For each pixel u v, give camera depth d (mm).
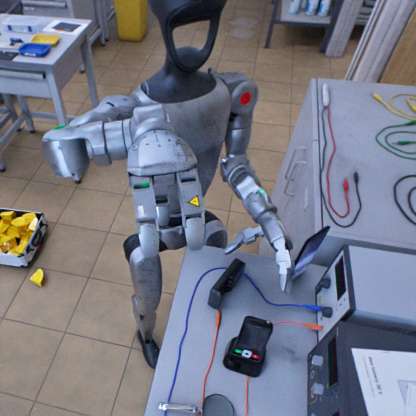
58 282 1804
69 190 2219
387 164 968
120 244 1943
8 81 1800
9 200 2180
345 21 2952
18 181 2284
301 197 1049
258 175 2252
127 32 3444
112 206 2122
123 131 526
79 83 3029
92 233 1997
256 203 729
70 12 2759
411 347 562
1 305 1732
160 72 683
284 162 1512
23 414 1425
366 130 1065
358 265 654
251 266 864
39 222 1885
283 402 672
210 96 694
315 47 3309
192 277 849
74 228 2024
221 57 3243
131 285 1780
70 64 1923
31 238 1821
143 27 3478
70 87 2993
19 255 1811
